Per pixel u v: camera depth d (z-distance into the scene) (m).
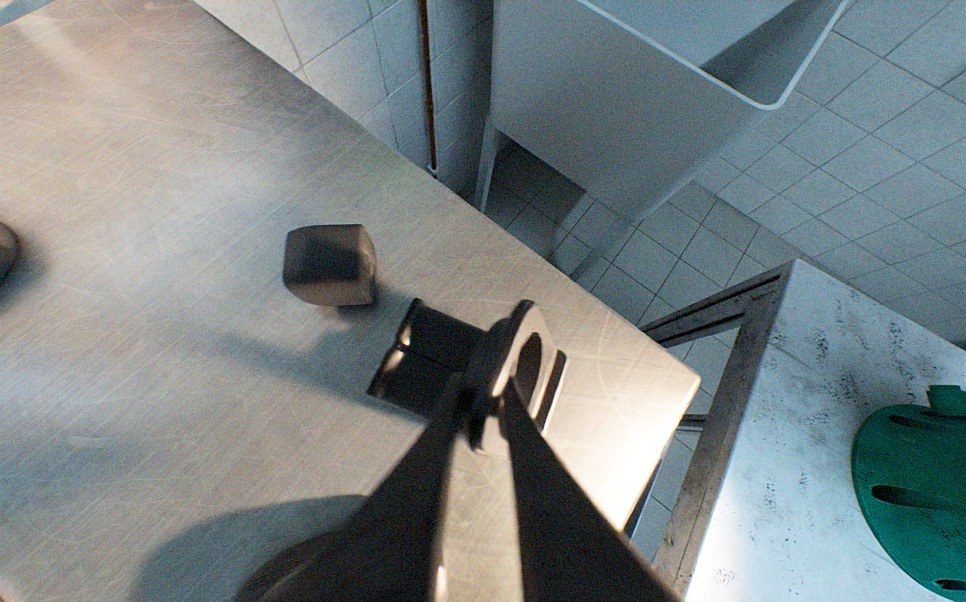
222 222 0.229
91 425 0.186
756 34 0.812
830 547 0.294
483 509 0.189
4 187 0.224
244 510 0.180
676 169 0.611
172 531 0.174
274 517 0.180
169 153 0.242
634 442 0.207
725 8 0.813
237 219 0.231
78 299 0.206
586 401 0.212
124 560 0.169
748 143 1.259
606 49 0.530
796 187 1.267
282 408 0.197
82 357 0.196
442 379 0.192
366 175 0.250
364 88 0.666
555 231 1.366
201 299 0.212
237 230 0.229
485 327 0.222
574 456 0.202
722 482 0.304
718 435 0.342
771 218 1.409
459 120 1.033
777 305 0.369
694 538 0.296
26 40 0.263
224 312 0.211
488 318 0.224
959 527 0.257
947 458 0.273
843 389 0.340
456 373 0.138
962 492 0.258
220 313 0.211
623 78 0.547
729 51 0.864
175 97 0.258
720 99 0.483
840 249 1.330
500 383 0.116
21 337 0.197
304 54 0.530
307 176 0.246
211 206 0.232
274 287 0.218
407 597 0.051
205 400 0.195
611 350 0.224
